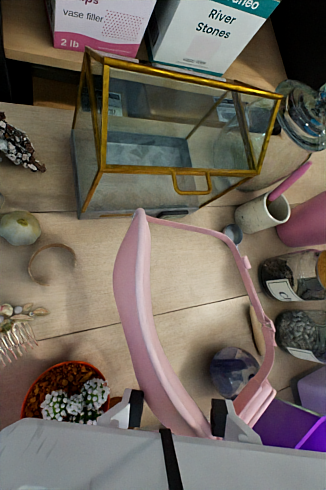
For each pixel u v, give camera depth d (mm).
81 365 309
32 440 143
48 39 402
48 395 269
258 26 432
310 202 501
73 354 363
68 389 298
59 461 133
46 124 422
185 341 432
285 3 626
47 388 290
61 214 399
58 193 405
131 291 195
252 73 584
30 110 417
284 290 467
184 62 475
